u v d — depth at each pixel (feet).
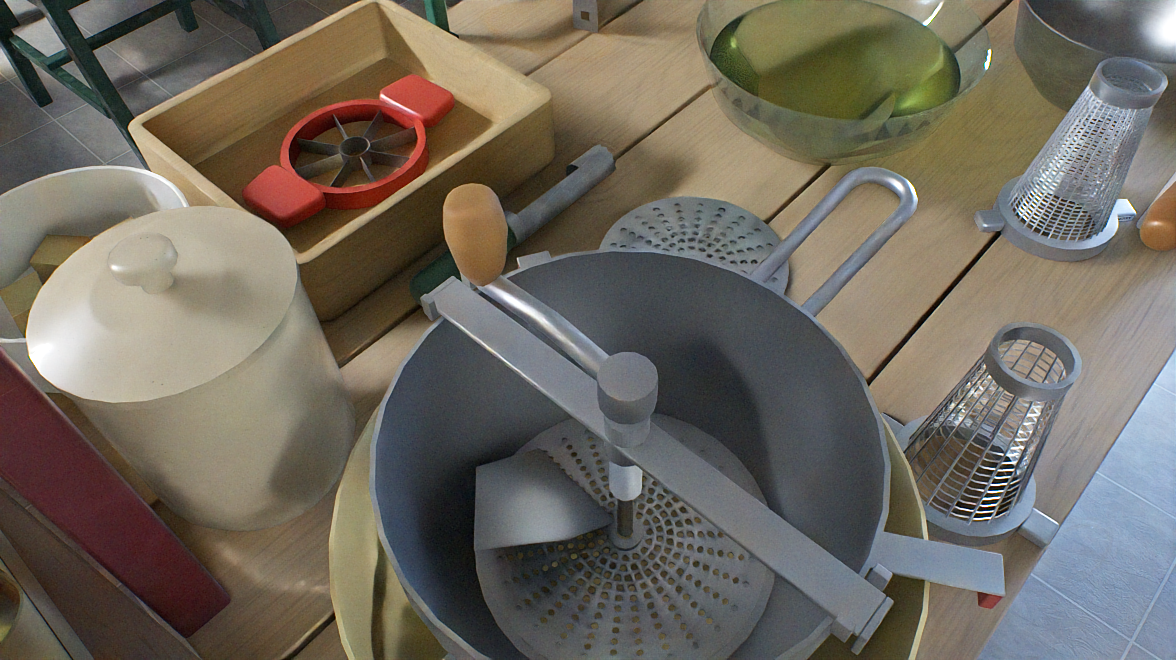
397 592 1.330
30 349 1.272
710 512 1.024
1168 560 4.250
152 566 1.314
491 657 1.099
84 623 1.818
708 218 2.071
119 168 1.938
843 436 1.216
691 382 1.429
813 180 2.183
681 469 1.060
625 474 1.151
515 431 1.429
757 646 1.170
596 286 1.366
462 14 2.659
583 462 1.421
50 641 1.112
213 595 1.466
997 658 3.979
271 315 1.296
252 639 1.481
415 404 1.248
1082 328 1.848
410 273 1.997
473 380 1.339
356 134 2.242
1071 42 2.072
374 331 1.893
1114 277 1.934
